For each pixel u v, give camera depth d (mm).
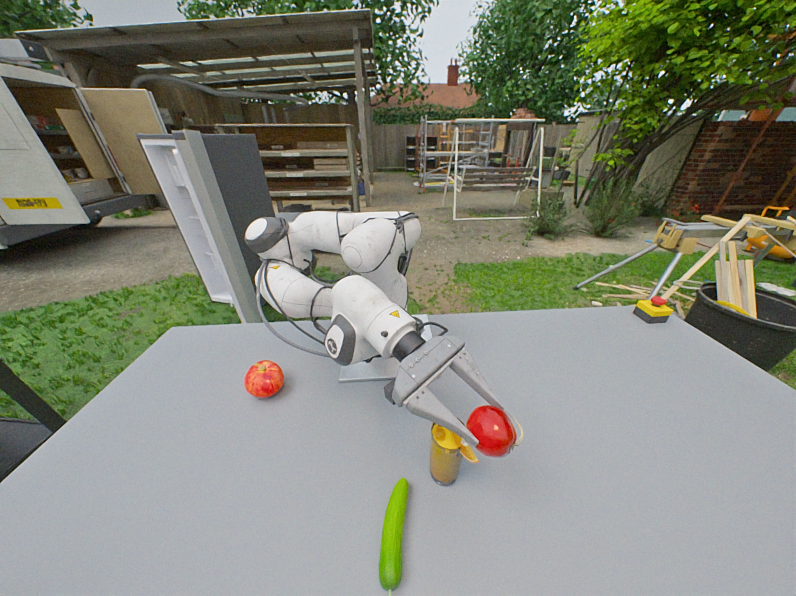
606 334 870
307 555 414
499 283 2726
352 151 3564
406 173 10326
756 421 606
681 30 3028
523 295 2511
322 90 9335
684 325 911
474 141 10118
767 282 2727
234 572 399
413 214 694
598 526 444
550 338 854
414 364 422
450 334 872
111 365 1765
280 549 421
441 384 698
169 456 543
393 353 458
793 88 3635
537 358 778
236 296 1654
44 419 1129
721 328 1646
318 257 3315
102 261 3223
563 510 463
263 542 428
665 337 857
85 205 3516
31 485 498
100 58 4827
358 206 3936
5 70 2818
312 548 421
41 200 2642
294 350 809
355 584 388
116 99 3553
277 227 685
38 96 3502
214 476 511
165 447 558
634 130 3771
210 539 431
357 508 466
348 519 453
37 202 2649
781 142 4464
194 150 1310
